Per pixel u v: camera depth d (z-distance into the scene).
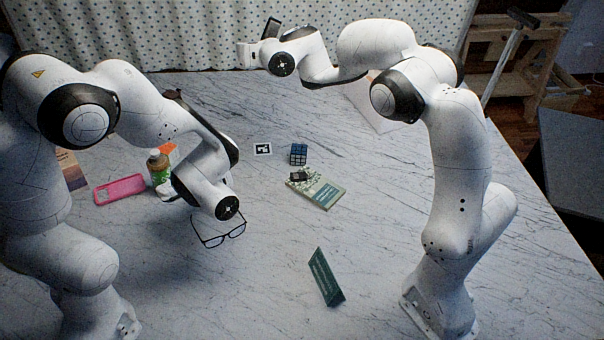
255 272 1.149
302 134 1.567
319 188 1.355
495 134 1.618
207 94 1.718
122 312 0.963
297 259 1.184
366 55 0.863
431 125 0.796
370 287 1.132
